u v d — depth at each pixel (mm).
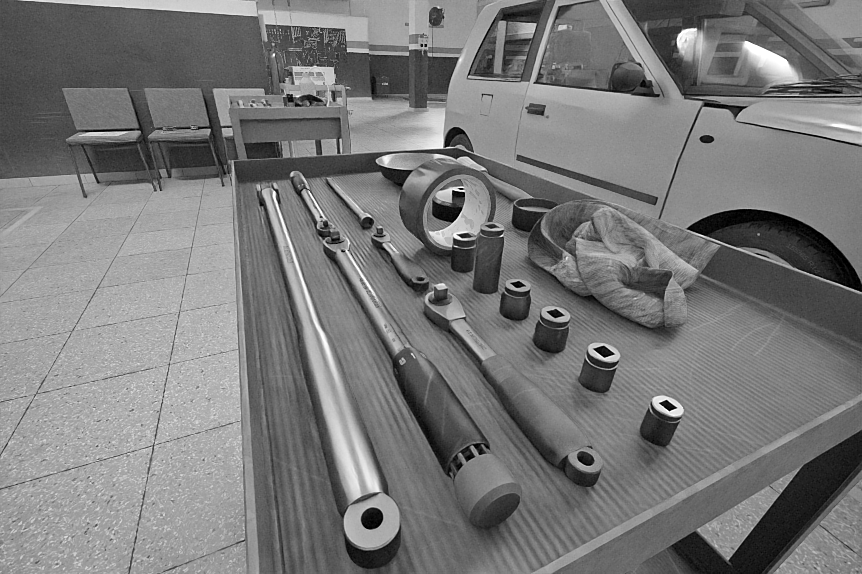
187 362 1504
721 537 975
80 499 1029
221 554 919
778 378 277
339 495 176
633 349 302
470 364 283
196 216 2932
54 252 2338
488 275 362
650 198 1716
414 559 170
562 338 291
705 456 219
